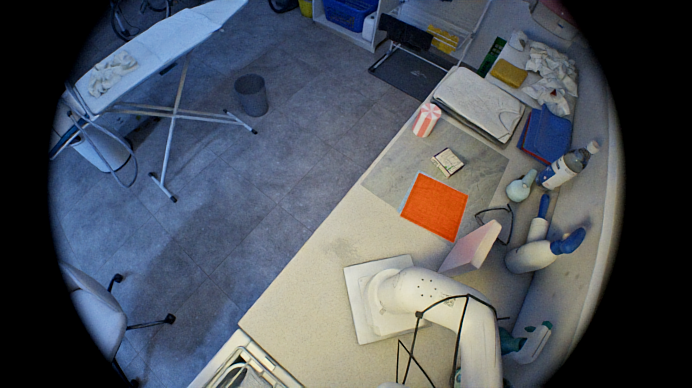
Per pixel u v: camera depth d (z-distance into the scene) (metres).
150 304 1.380
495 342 0.328
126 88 1.000
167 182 1.756
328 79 2.311
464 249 0.612
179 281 1.456
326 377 0.562
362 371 0.572
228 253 1.554
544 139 0.875
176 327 1.336
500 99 0.976
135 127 1.975
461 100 0.956
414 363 0.583
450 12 2.159
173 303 1.395
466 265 0.537
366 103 2.192
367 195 0.789
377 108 2.171
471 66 2.402
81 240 1.513
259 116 2.061
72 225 1.554
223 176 1.801
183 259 1.518
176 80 2.244
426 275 0.404
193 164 1.835
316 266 0.683
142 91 2.171
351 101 2.195
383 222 0.750
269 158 1.888
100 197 1.671
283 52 2.471
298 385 0.552
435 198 0.792
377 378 0.565
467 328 0.370
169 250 1.537
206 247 1.563
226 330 1.352
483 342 0.335
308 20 2.764
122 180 1.744
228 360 0.560
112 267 1.456
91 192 1.684
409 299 0.394
